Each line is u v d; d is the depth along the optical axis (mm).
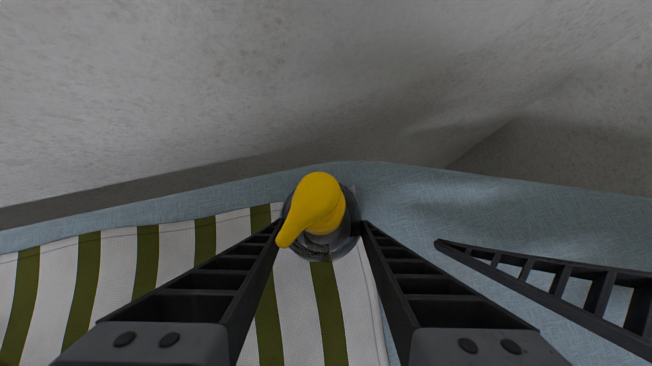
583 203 261
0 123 232
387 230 255
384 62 270
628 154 349
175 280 88
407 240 251
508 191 266
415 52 265
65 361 56
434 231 254
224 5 176
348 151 498
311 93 293
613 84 349
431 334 66
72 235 258
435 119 443
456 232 253
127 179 399
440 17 228
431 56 277
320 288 238
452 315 83
